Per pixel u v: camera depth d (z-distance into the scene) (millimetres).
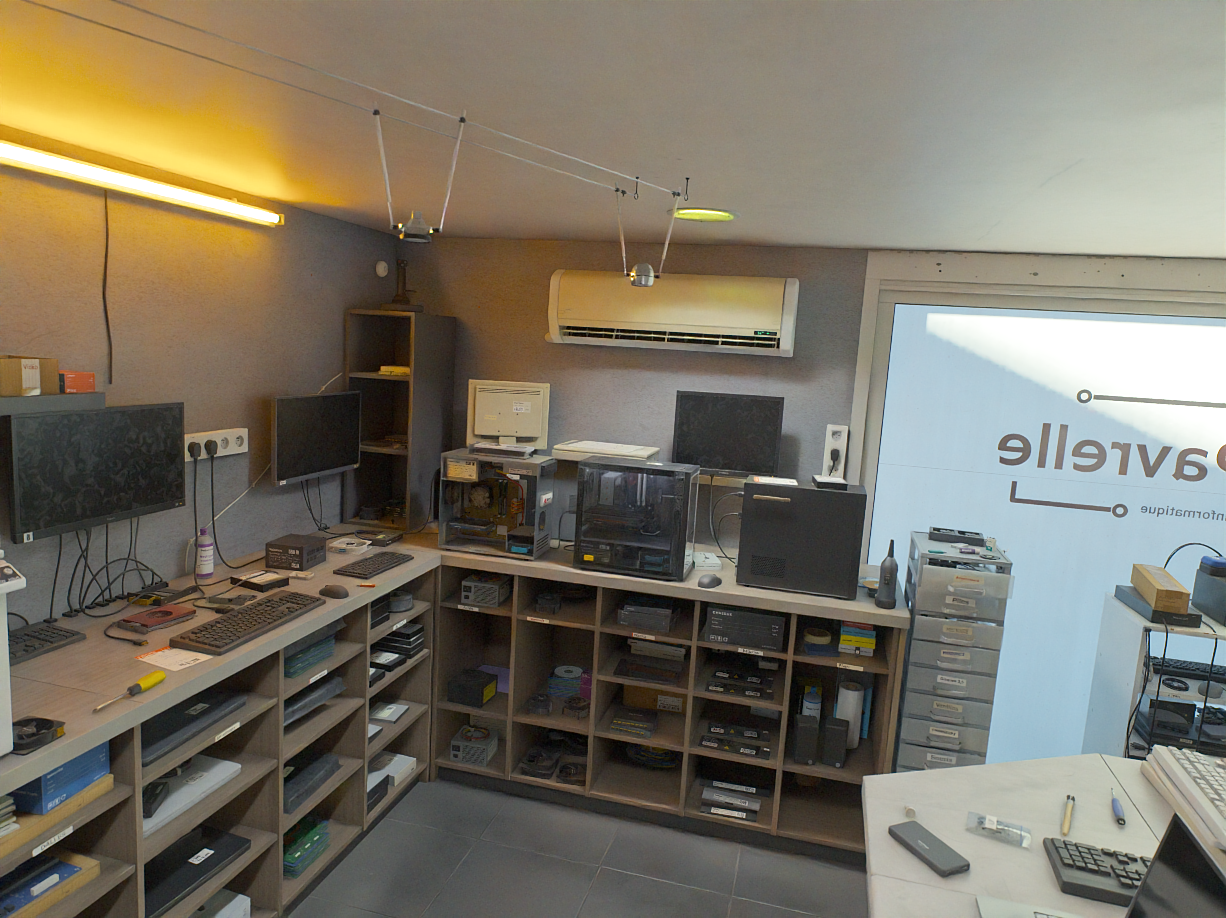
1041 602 3187
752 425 3179
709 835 2998
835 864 2872
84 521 2131
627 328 3237
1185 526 3026
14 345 2006
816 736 2859
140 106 1682
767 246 3258
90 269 2190
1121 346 3009
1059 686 3207
